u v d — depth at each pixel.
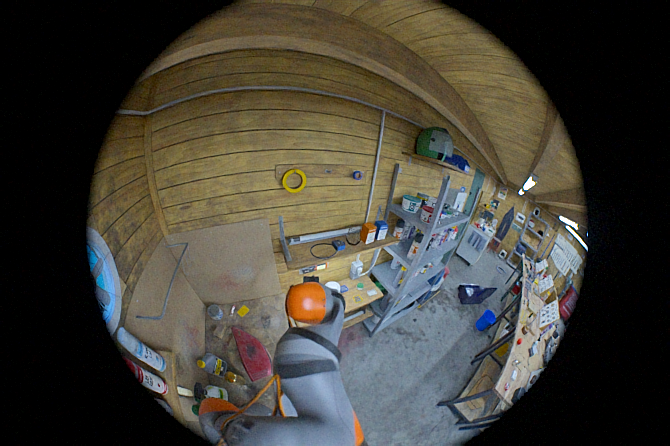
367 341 1.475
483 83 0.249
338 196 0.883
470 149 1.360
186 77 0.202
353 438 0.077
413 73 0.338
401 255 1.059
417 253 0.893
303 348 0.224
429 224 0.790
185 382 0.194
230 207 0.630
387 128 0.788
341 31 0.188
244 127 0.490
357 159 0.816
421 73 0.345
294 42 0.192
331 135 0.684
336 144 0.720
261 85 0.404
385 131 0.792
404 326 1.643
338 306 0.389
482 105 0.429
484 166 1.872
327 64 0.461
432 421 0.460
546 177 0.541
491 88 0.242
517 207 2.536
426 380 0.958
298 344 0.232
